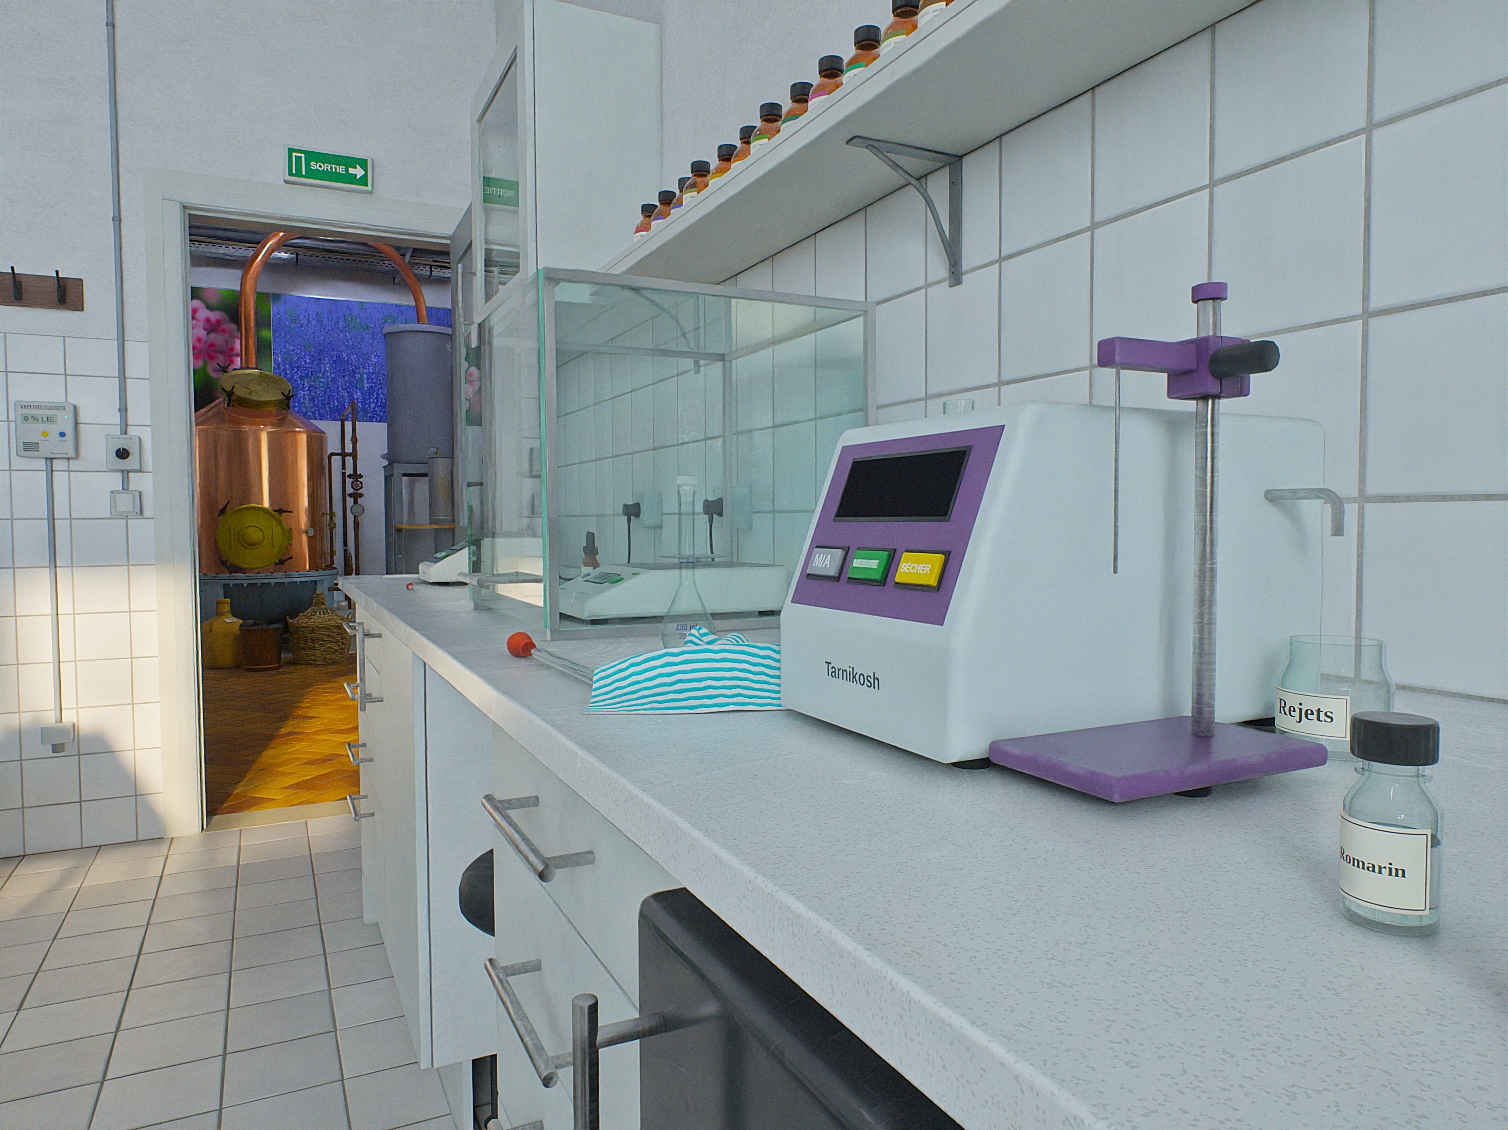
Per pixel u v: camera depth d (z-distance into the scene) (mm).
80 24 3083
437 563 2094
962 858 398
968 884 370
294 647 7174
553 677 863
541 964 855
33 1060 1914
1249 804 471
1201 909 345
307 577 7666
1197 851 405
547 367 1113
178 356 3222
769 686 726
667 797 488
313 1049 1950
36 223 3052
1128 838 422
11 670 3065
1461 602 748
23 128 3029
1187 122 957
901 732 556
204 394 8614
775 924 365
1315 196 844
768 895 370
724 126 1896
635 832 504
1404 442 783
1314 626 639
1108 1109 229
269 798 3722
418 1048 1614
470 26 3603
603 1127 702
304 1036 2001
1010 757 505
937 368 1319
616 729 647
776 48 1701
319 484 7873
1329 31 829
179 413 3228
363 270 8976
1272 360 477
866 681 587
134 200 3163
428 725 1583
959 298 1275
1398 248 783
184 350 3233
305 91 3370
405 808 1692
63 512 3110
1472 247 735
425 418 8416
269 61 3319
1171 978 293
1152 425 568
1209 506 520
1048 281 1130
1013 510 525
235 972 2285
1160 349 496
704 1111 431
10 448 3044
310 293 8961
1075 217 1091
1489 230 725
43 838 3117
